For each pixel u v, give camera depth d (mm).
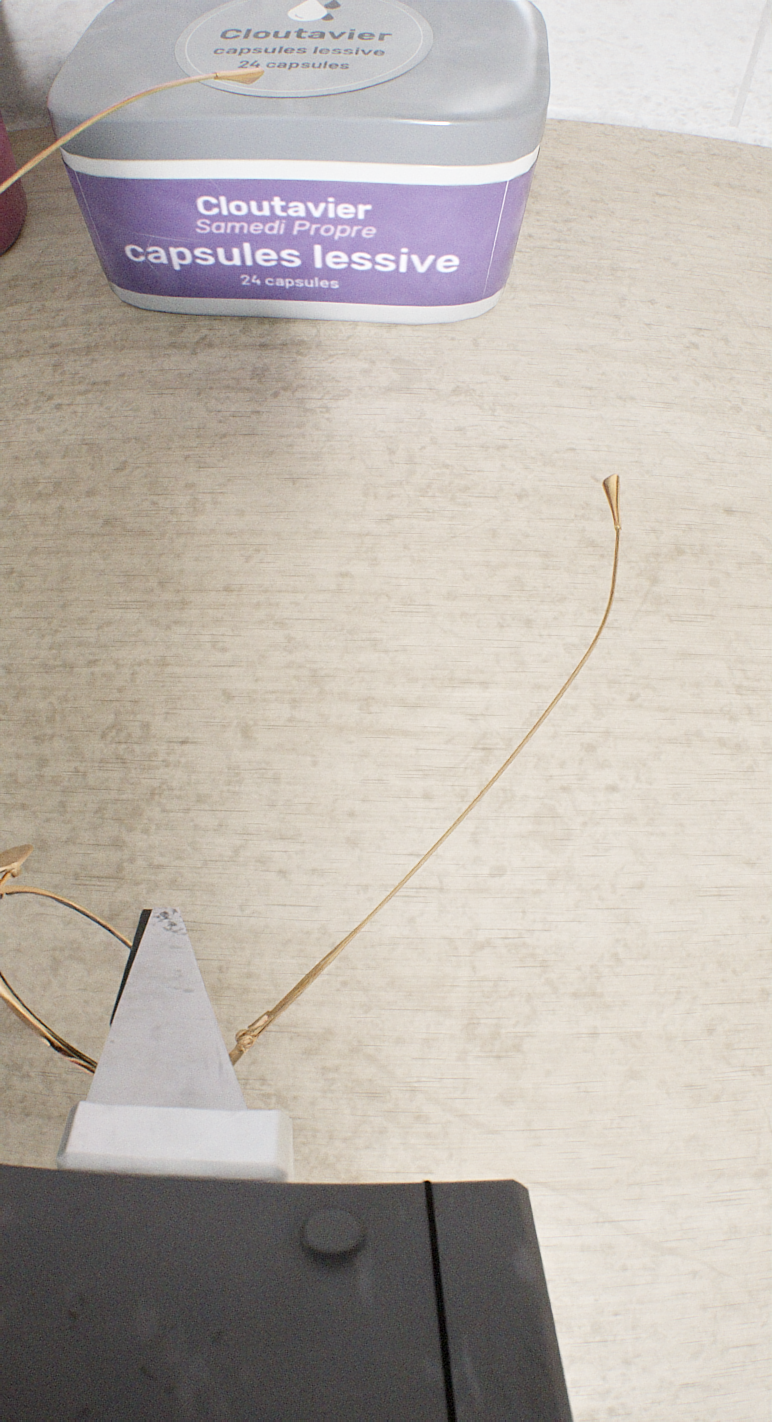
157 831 288
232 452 339
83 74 283
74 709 301
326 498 332
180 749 297
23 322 364
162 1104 119
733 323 371
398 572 321
